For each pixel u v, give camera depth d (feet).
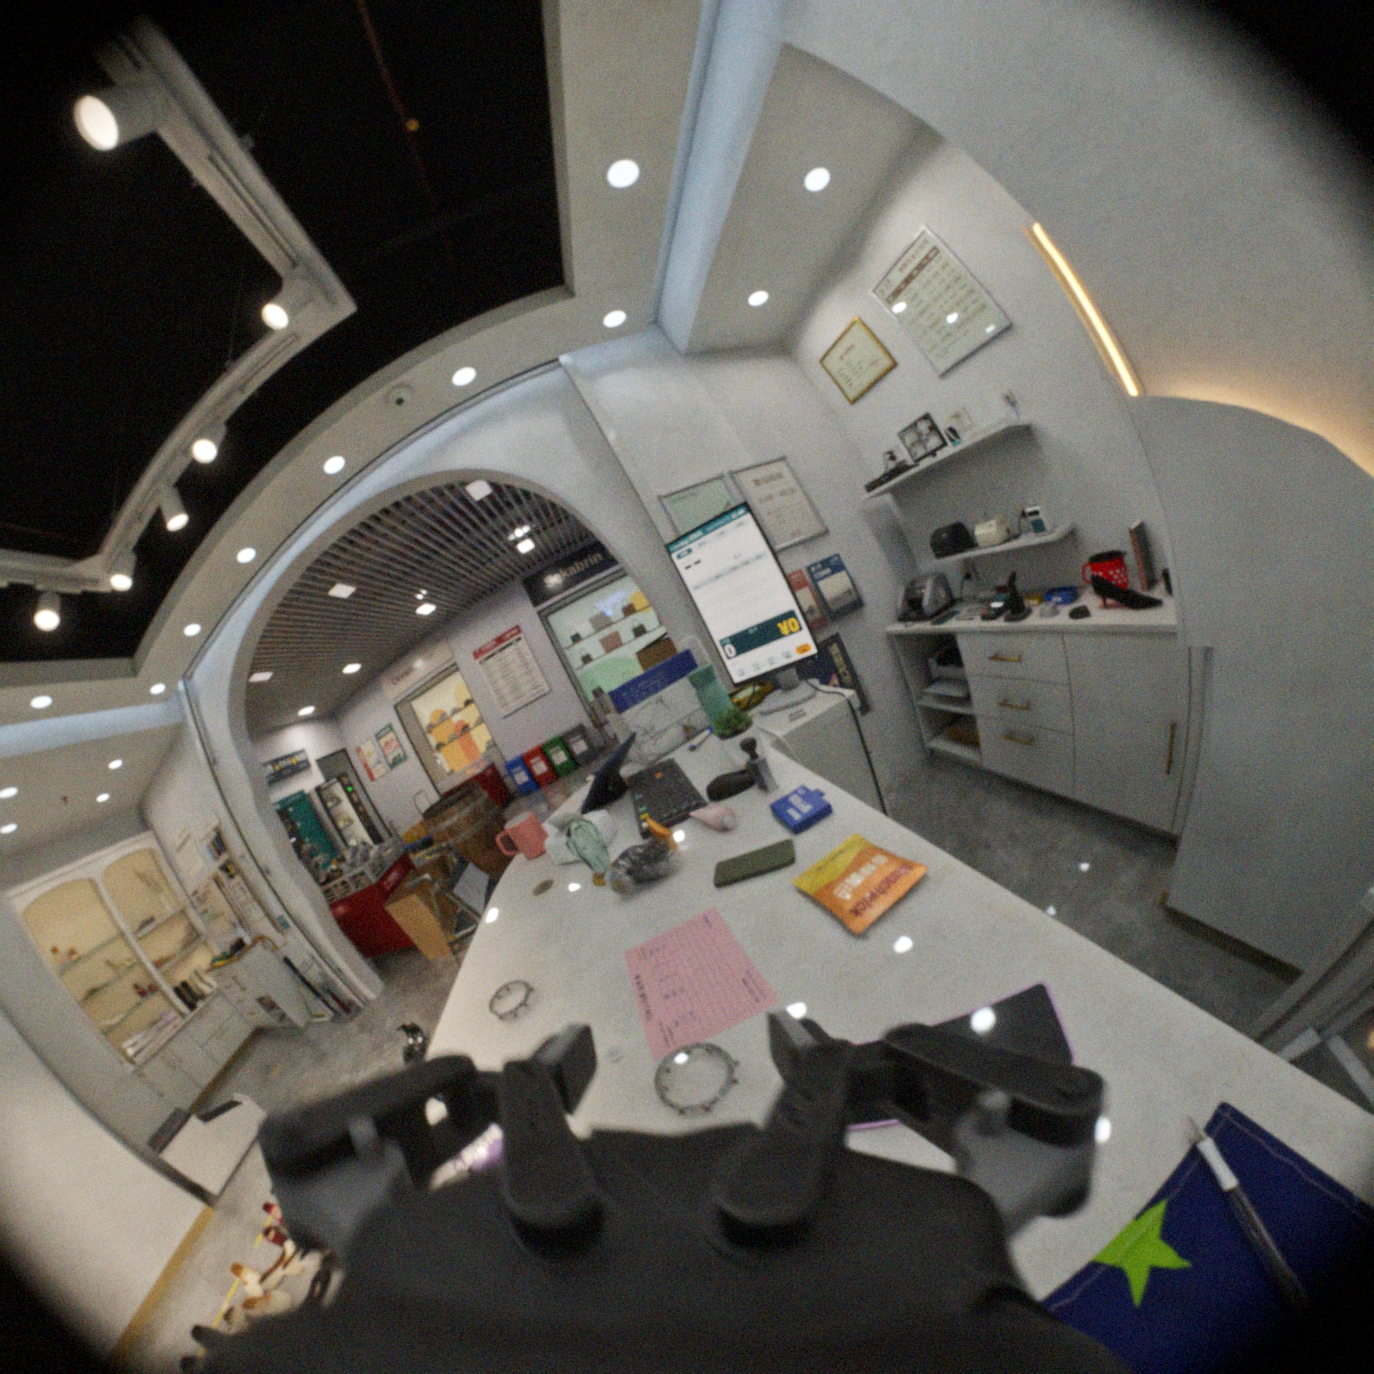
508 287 3.379
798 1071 0.180
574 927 1.718
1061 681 2.841
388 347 3.173
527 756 19.181
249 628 4.200
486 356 3.405
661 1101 0.647
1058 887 2.440
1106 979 0.321
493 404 4.655
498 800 18.321
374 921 6.759
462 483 8.959
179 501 1.262
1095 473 1.972
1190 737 1.263
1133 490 1.611
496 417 4.711
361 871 6.994
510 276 3.322
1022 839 3.401
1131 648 1.782
